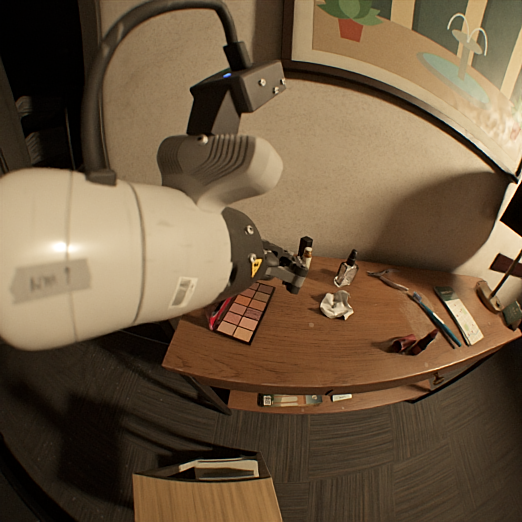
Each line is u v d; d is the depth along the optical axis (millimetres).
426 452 425
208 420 722
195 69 221
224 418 741
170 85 242
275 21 139
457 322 291
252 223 132
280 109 286
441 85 141
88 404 591
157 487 151
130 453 468
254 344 284
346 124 287
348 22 112
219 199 86
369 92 226
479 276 475
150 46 156
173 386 841
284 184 394
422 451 441
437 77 132
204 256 79
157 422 659
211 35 162
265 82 66
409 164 310
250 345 282
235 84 59
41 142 443
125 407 671
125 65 175
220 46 185
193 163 81
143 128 306
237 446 629
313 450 609
